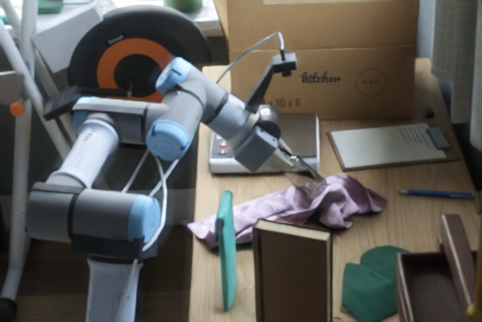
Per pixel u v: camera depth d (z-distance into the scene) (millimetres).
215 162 2108
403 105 2274
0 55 3094
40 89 3145
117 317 1490
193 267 1872
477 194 1191
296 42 2213
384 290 1774
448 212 1983
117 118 1683
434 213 1982
